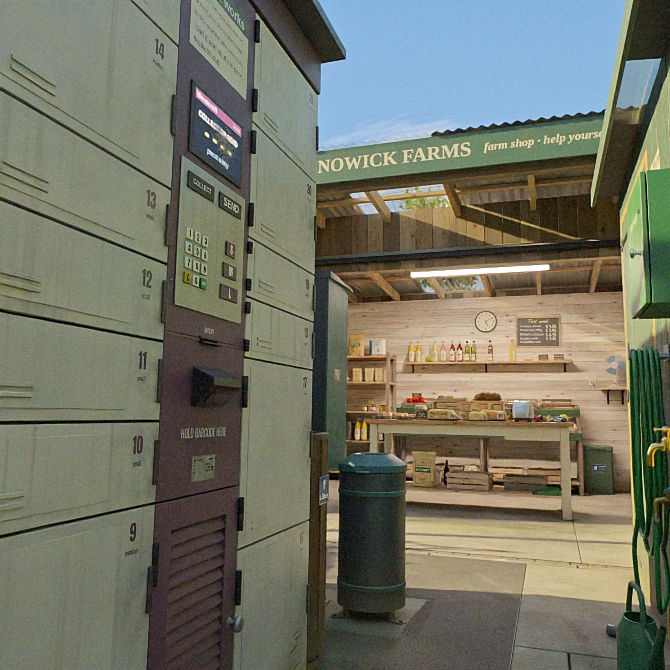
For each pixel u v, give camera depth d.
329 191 4.576
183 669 1.201
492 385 7.947
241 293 1.443
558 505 6.092
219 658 1.321
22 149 0.848
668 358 2.291
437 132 4.260
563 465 5.286
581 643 2.411
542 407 7.546
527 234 5.139
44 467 0.870
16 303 0.833
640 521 2.352
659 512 2.187
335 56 1.993
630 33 2.074
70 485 0.916
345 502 2.699
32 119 0.867
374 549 2.616
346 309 3.071
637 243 2.014
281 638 1.607
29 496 0.844
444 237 5.362
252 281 1.505
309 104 1.901
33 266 0.861
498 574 3.434
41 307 0.874
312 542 2.146
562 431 5.322
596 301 7.670
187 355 1.226
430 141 4.267
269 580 1.549
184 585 1.214
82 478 0.940
